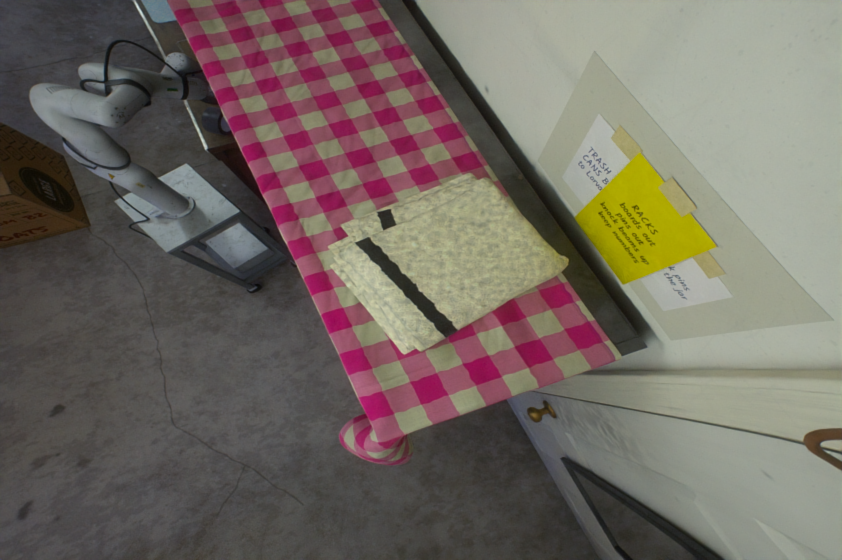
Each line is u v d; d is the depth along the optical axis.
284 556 2.017
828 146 0.275
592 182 0.523
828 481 0.433
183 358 2.307
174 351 2.319
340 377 2.273
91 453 2.161
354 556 2.015
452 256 0.552
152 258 2.495
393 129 0.654
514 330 0.552
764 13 0.277
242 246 2.180
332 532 2.045
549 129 0.556
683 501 0.772
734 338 0.434
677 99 0.355
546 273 0.541
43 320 2.377
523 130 0.621
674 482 0.784
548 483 2.112
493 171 0.631
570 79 0.469
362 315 0.559
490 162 0.636
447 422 2.201
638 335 0.553
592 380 0.830
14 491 2.124
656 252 0.475
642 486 0.932
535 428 1.852
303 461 2.143
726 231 0.375
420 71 0.690
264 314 2.385
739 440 0.517
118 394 2.248
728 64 0.305
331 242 0.593
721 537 0.718
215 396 2.243
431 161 0.636
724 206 0.364
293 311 2.391
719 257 0.397
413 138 0.649
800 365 0.378
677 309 0.495
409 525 2.053
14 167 2.260
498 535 2.041
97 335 2.348
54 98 1.130
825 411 0.362
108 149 1.253
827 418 0.365
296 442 2.171
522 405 1.852
